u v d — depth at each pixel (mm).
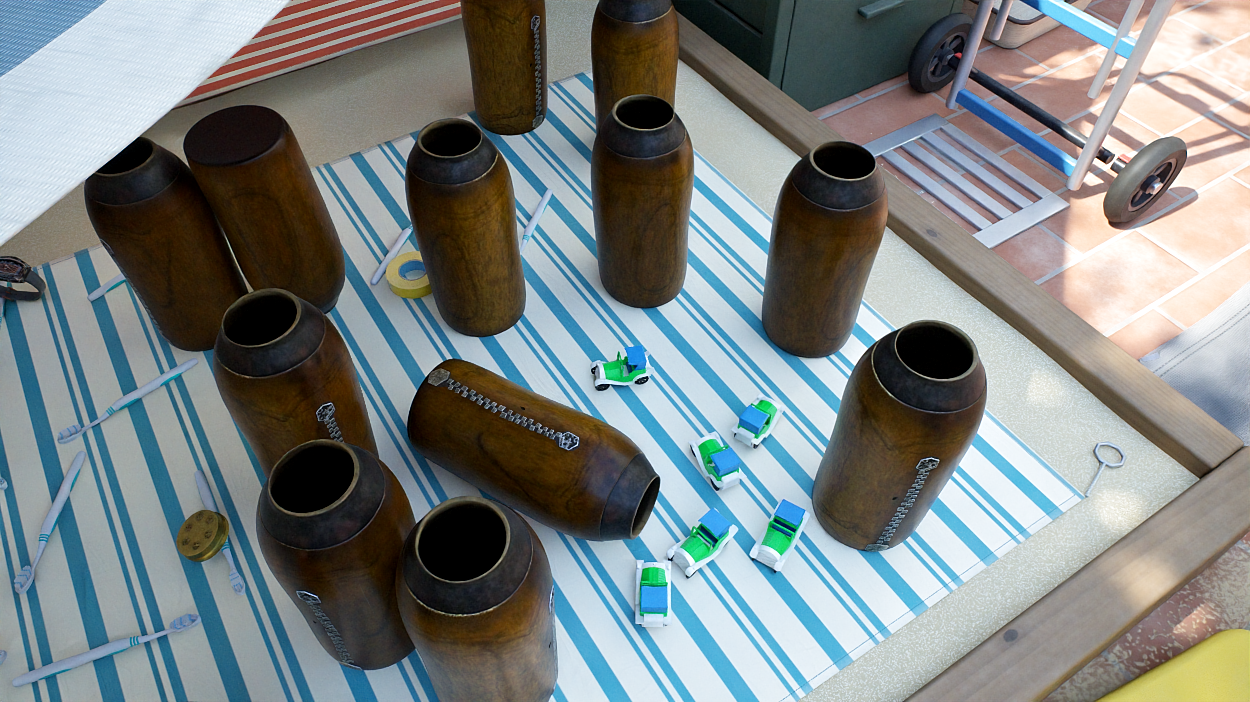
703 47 1645
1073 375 1174
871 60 1813
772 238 1089
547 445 948
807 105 1796
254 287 1169
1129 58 1422
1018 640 917
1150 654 1094
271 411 864
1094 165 1709
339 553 733
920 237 1315
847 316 1131
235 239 1099
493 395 995
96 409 1145
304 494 837
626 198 1089
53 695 910
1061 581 987
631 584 985
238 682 917
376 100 1591
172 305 1120
